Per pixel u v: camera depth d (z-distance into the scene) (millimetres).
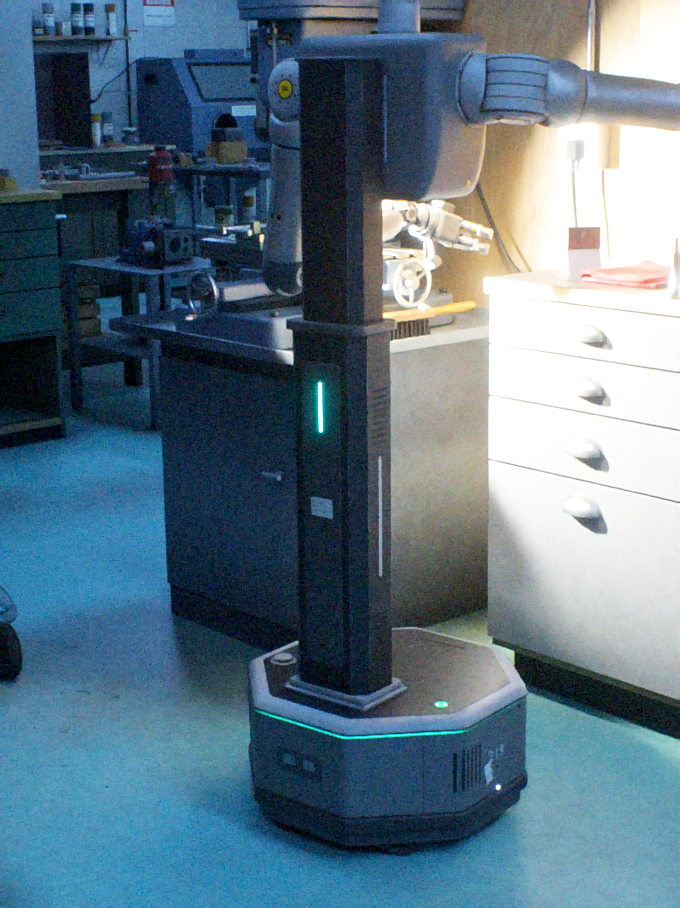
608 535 3195
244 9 3699
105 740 3264
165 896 2640
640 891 2635
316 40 2681
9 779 3089
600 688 3373
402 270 3506
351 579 2697
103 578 4318
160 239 6194
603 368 3134
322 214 2603
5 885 2684
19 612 4053
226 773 3102
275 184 2890
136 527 4801
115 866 2743
